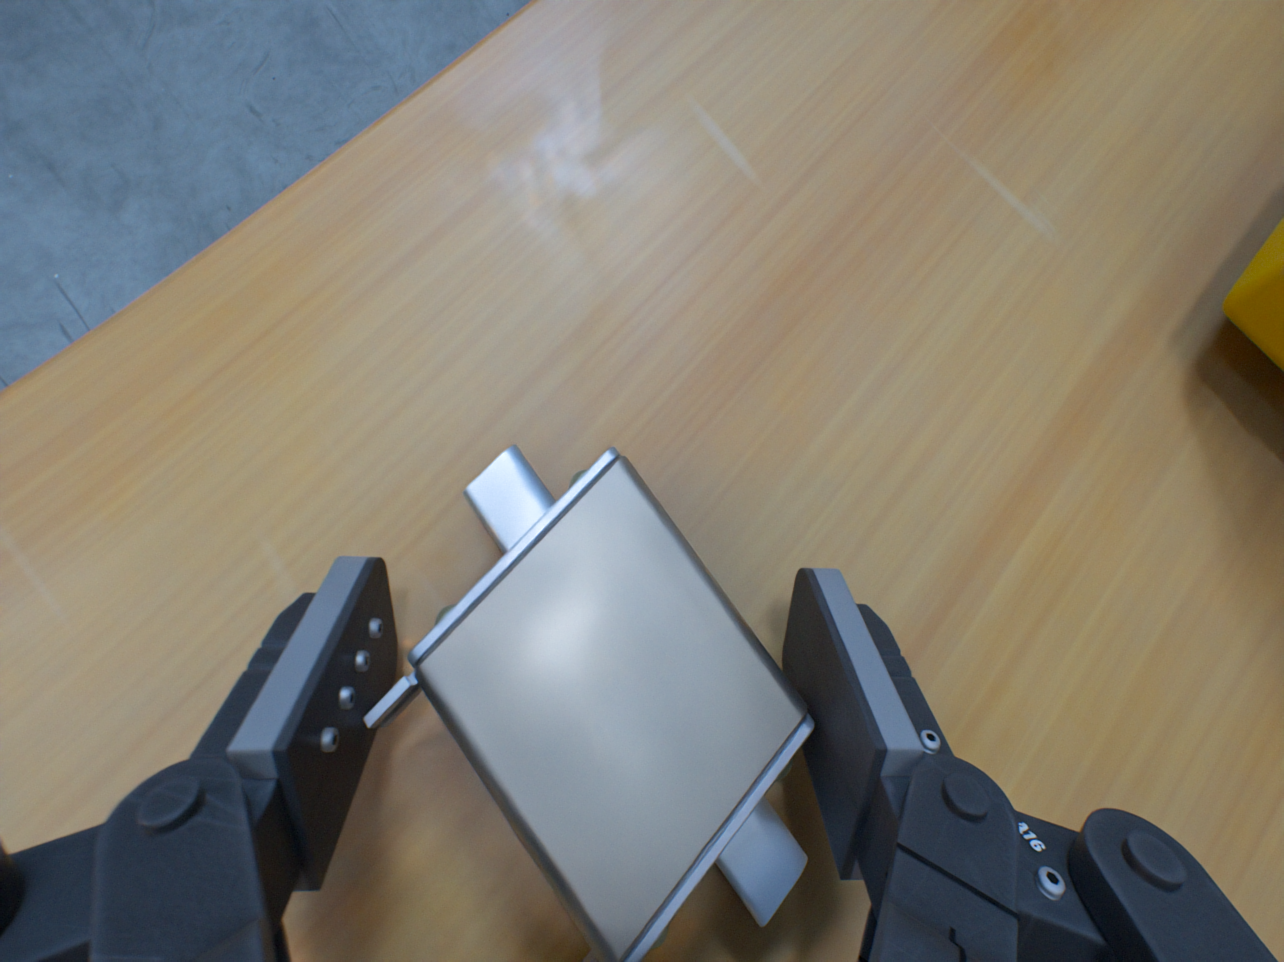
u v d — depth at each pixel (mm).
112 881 61
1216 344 160
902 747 80
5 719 110
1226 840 132
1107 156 170
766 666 99
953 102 168
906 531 139
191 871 62
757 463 138
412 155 144
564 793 91
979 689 133
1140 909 65
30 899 65
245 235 135
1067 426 150
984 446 146
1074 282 160
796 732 98
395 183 142
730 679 98
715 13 164
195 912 59
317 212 138
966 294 155
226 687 115
